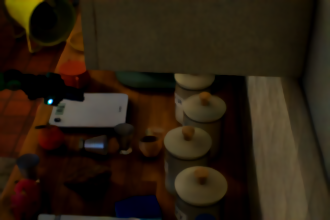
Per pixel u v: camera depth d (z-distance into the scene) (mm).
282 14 748
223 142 1488
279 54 785
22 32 3865
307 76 776
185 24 765
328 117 653
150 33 777
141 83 1679
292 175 813
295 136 802
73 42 1924
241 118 1577
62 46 3787
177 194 1141
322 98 685
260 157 1169
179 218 1168
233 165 1411
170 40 781
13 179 1360
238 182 1358
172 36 778
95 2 753
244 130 1512
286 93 888
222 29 767
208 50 788
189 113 1359
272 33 766
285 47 778
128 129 1448
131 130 1443
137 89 1700
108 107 1588
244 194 1324
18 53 3701
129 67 812
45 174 1376
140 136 1507
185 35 775
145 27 771
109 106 1592
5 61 3612
